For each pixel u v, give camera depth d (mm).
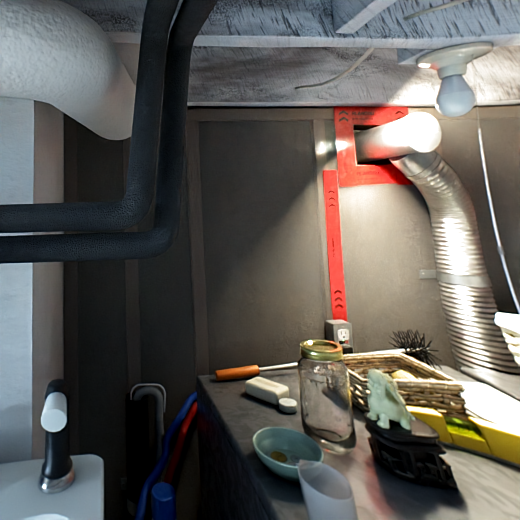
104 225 517
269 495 626
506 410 933
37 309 701
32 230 528
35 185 691
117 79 583
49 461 535
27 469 568
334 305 1240
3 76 462
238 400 916
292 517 596
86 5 739
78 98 529
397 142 1146
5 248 546
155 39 540
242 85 1234
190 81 1220
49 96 505
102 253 551
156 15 493
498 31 811
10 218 523
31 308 648
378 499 648
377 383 710
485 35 809
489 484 736
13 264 653
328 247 1259
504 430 803
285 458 693
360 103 1278
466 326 1188
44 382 769
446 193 1194
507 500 719
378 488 666
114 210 516
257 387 918
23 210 525
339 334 1184
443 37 803
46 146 835
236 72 1237
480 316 1173
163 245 554
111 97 596
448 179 1181
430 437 703
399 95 1283
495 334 1167
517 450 798
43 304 773
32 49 454
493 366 1163
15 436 624
